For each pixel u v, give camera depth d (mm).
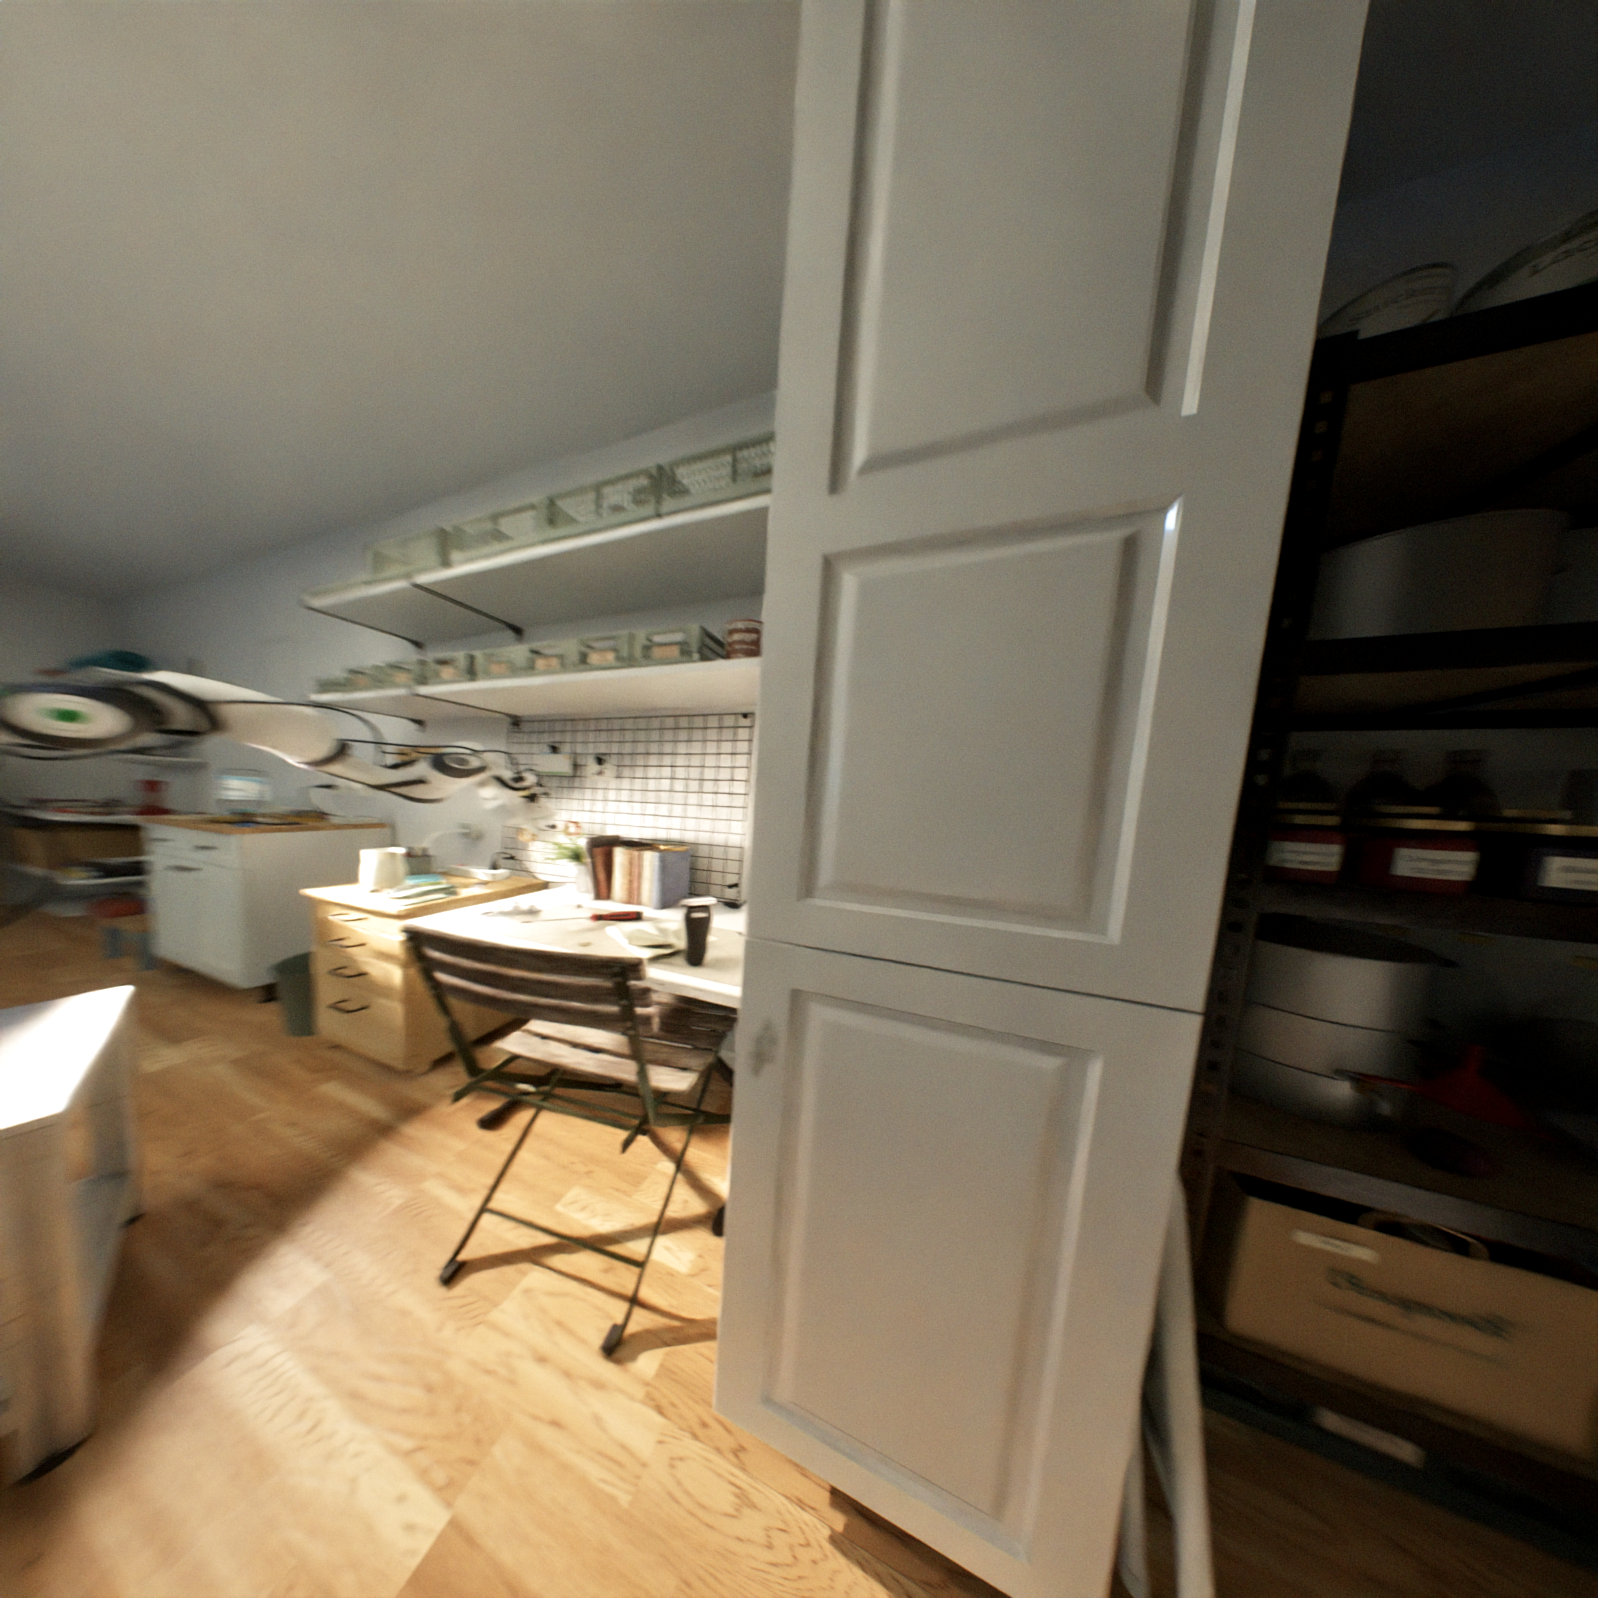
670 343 939
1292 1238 480
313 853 1472
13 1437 437
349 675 1229
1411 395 456
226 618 2063
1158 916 311
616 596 1121
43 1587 392
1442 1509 470
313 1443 484
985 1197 366
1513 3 512
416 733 1598
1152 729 306
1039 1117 347
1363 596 481
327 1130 916
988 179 322
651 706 1158
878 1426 414
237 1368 542
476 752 902
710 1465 480
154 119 648
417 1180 810
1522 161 619
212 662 2140
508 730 1424
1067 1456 354
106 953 1696
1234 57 275
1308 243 264
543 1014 550
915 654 360
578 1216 754
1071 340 310
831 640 391
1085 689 319
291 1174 811
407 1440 489
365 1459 474
